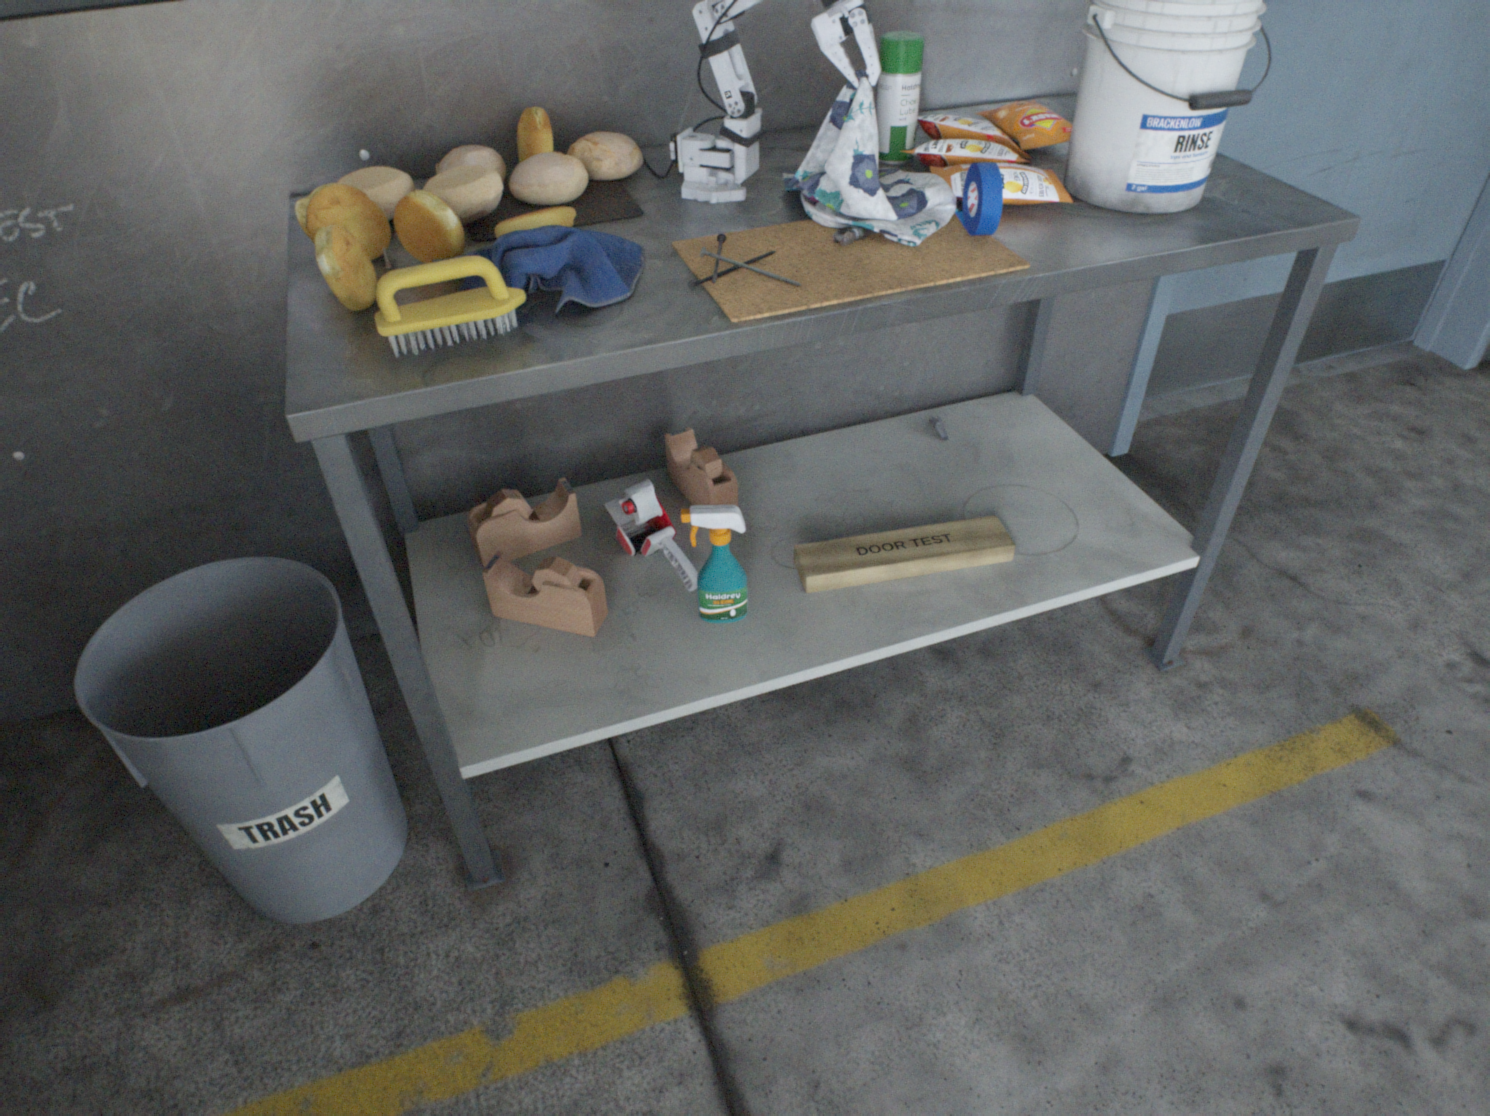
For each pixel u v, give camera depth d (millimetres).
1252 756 1711
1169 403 2613
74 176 1309
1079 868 1549
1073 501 1831
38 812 1656
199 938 1477
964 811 1637
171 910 1513
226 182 1382
